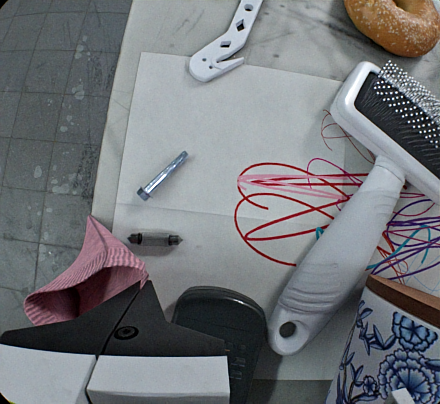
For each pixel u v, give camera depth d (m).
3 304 0.878
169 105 0.165
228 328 0.135
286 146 0.168
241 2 0.169
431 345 0.080
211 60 0.163
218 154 0.165
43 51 0.959
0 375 0.055
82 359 0.066
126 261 0.124
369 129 0.150
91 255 0.138
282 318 0.145
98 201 0.158
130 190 0.159
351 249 0.142
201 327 0.134
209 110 0.166
